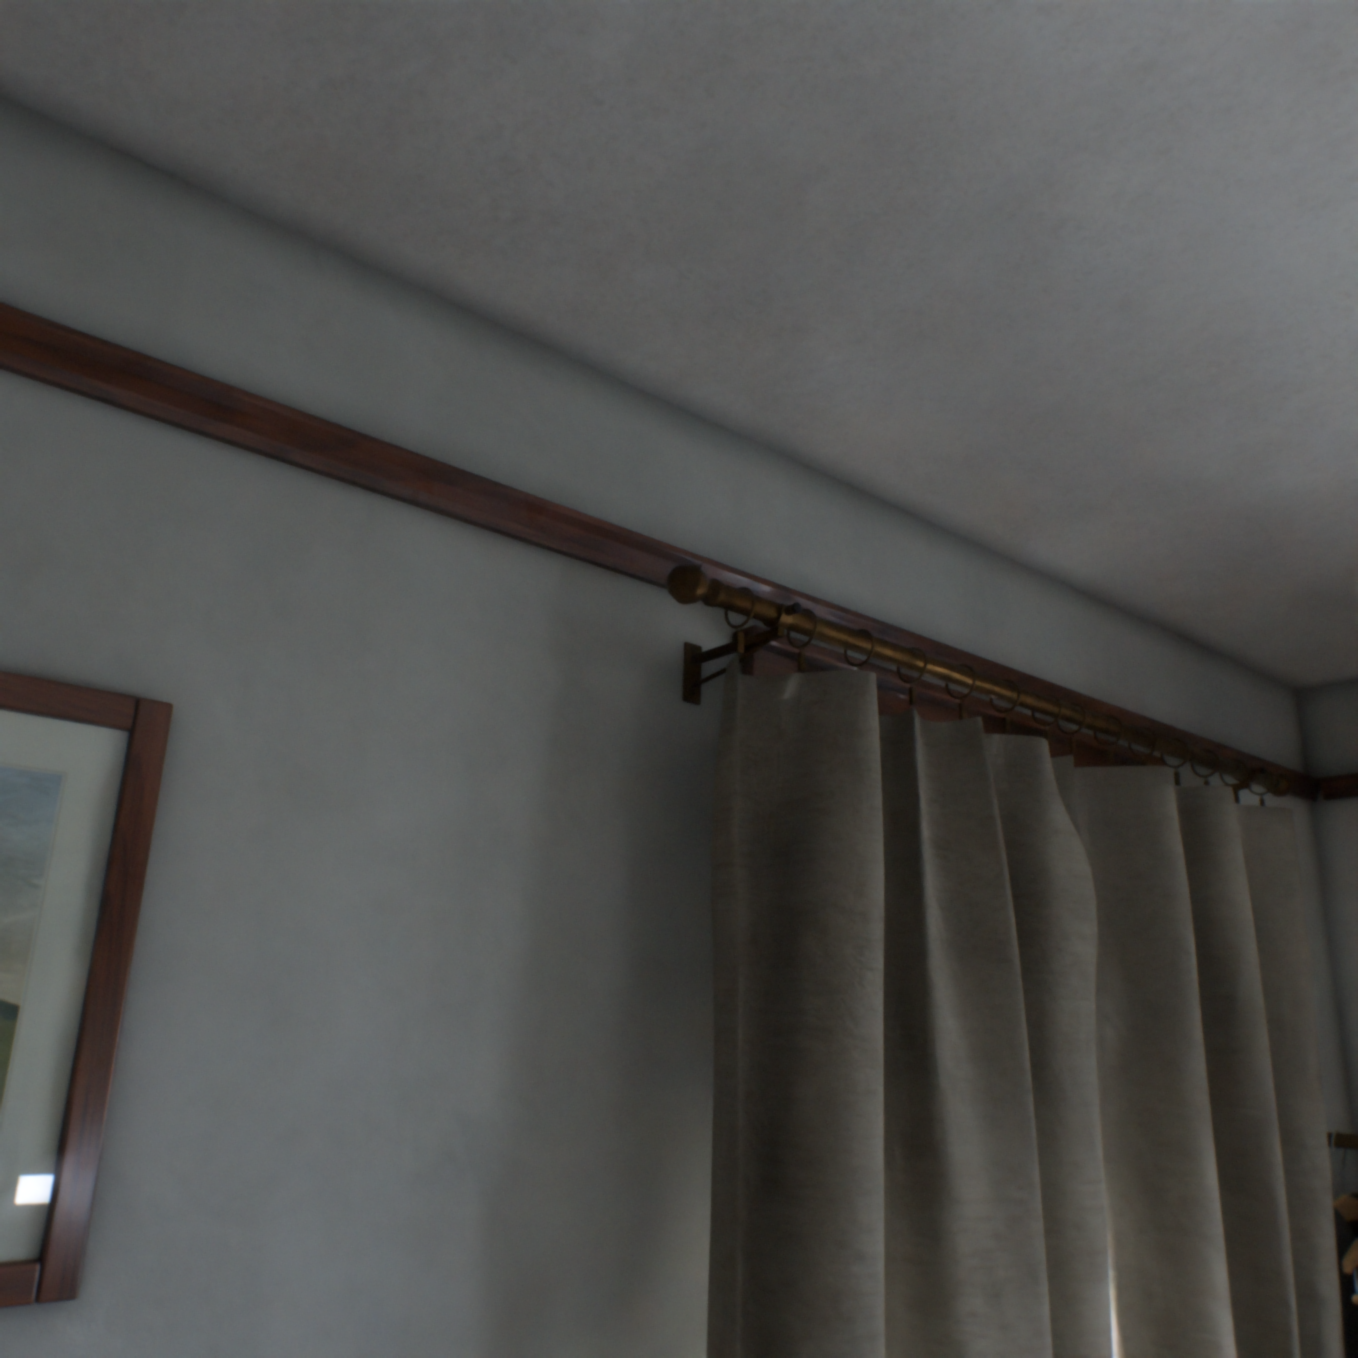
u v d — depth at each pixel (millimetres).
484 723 1156
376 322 1171
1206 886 1697
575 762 1218
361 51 919
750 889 1226
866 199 1063
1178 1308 1430
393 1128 1012
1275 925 1799
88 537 950
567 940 1167
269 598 1039
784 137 993
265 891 983
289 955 985
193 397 1012
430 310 1217
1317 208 1055
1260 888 1821
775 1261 1090
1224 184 1030
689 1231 1189
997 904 1341
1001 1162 1258
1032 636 1840
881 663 1581
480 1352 1021
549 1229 1089
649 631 1322
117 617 952
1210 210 1062
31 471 932
